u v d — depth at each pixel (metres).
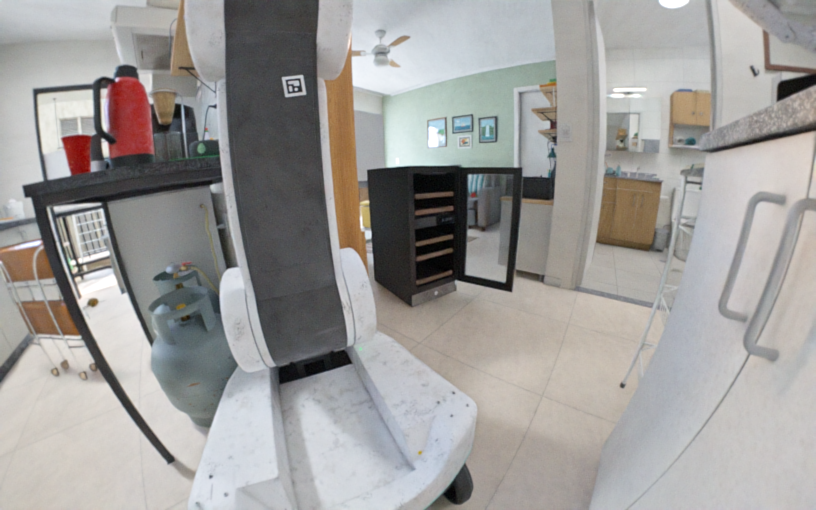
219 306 1.033
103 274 2.224
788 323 0.092
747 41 0.546
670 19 1.346
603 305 1.403
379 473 0.378
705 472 0.127
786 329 0.093
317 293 0.315
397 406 0.450
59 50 0.948
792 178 0.098
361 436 0.456
